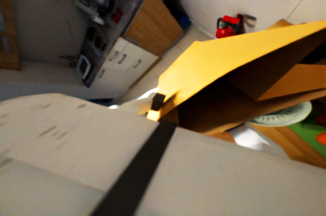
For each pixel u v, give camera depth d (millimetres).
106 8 908
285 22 399
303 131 412
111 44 1021
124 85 1915
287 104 58
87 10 977
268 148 61
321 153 395
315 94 53
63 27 1111
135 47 1201
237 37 89
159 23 1048
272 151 60
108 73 1421
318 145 396
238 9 545
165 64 1639
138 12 872
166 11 964
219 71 57
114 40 995
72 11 1025
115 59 1242
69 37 1221
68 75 1453
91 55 1272
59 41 1216
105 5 940
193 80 79
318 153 404
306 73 63
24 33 1026
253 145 67
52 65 1403
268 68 60
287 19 389
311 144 406
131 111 67
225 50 81
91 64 1292
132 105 72
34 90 1204
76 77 1516
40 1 883
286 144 450
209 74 64
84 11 1063
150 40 1200
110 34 1003
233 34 637
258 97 64
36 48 1184
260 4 431
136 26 976
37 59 1296
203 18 961
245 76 78
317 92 53
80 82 1499
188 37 1382
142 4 829
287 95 63
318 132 391
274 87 66
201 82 64
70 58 1292
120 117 52
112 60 1237
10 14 722
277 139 463
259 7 446
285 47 51
